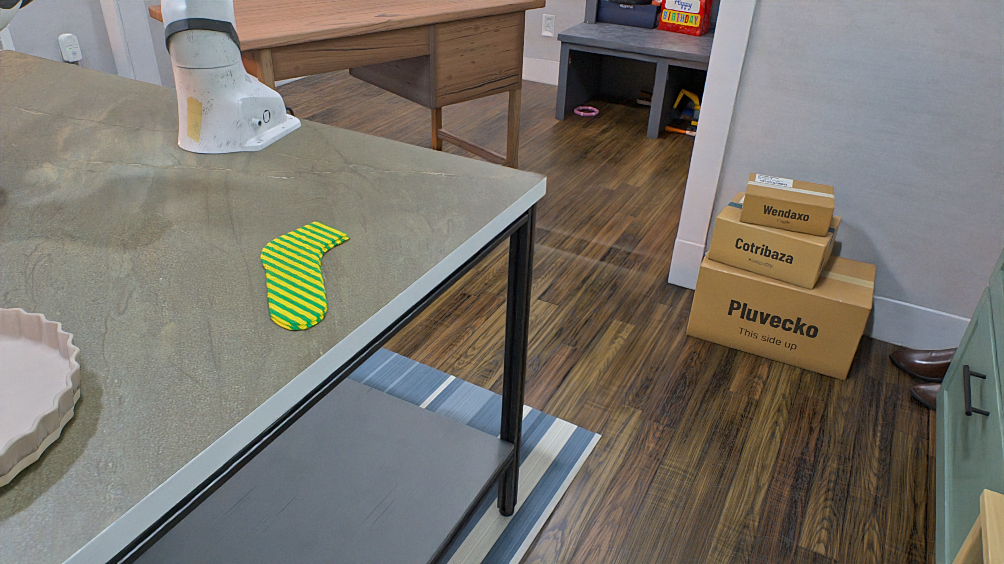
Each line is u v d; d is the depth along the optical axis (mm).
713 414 1920
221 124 1224
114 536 580
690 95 3809
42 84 1531
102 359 750
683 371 2074
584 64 4065
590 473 1724
